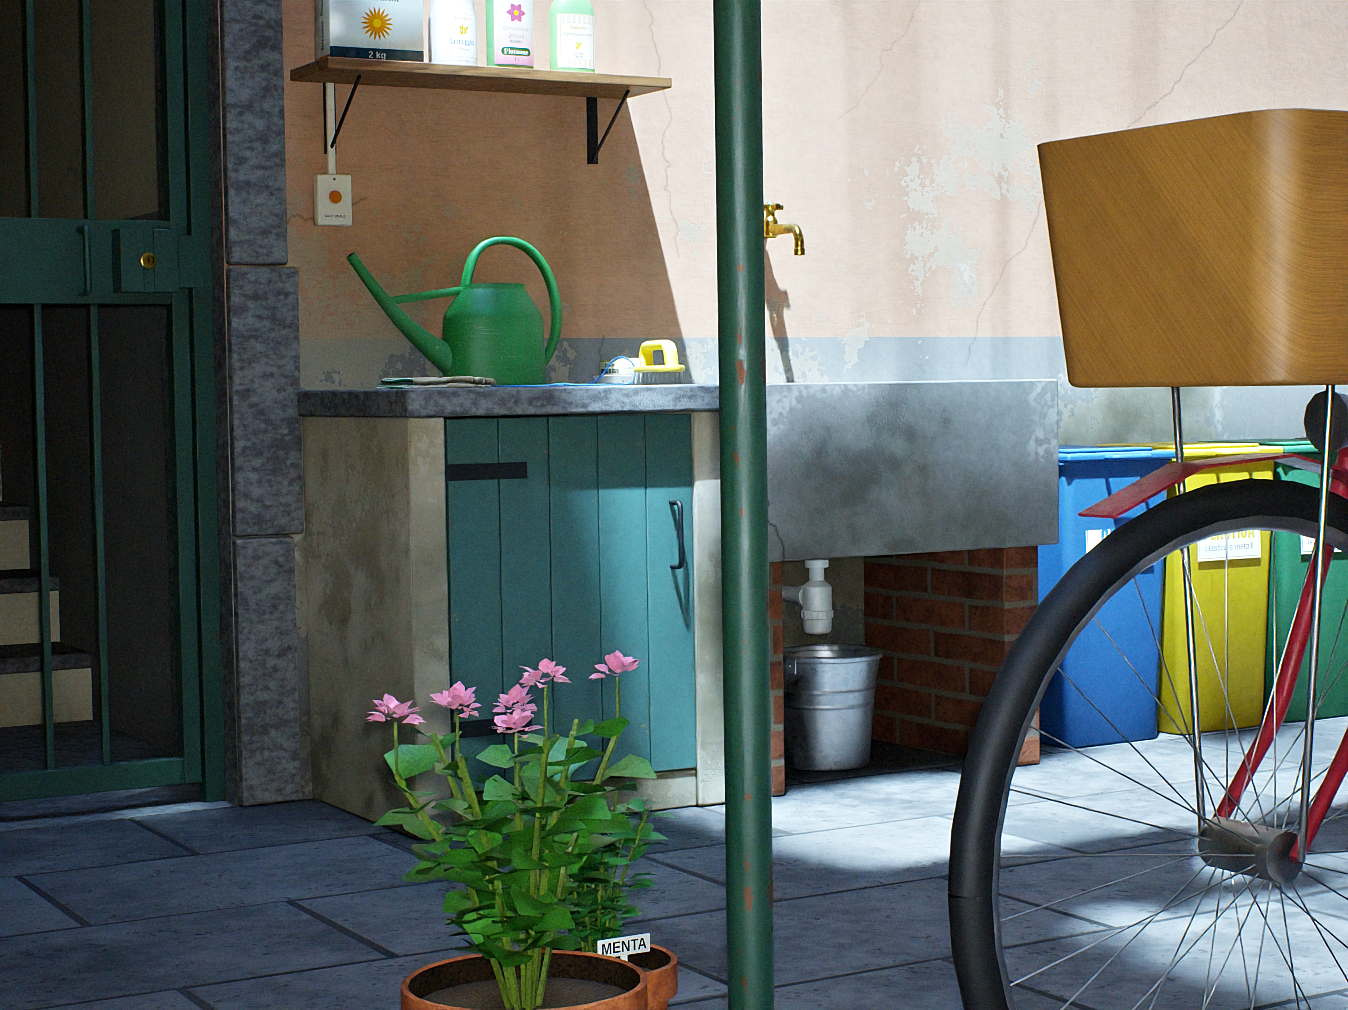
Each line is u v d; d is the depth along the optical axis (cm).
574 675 424.9
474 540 413.7
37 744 529.3
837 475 447.2
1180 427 220.3
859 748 479.0
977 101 530.4
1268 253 193.7
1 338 632.2
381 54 441.2
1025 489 470.5
